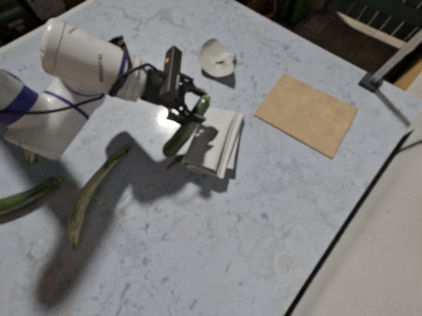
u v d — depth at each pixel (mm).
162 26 843
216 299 487
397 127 643
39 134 408
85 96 452
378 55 1920
